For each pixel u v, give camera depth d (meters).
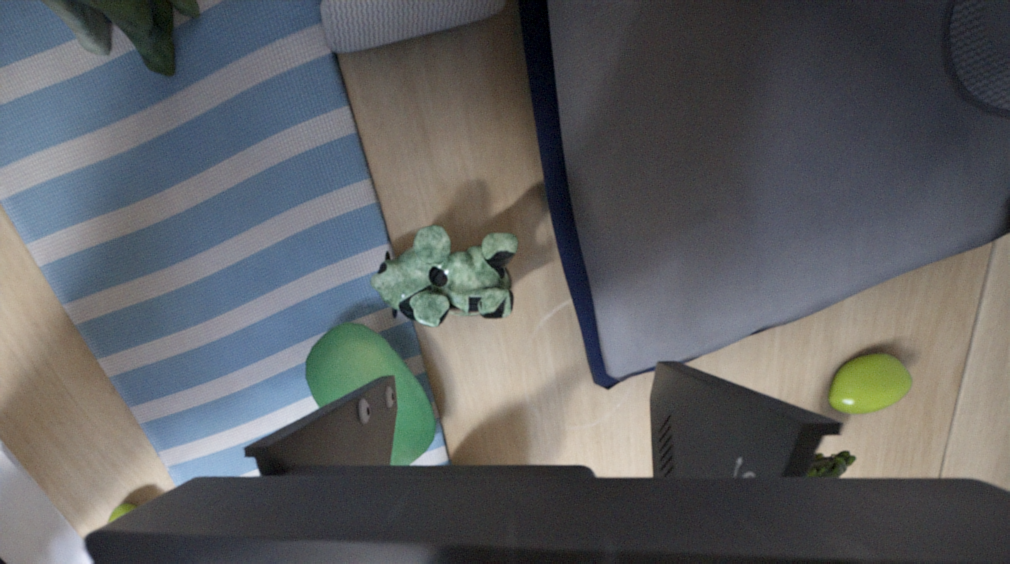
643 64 0.169
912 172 0.197
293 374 0.241
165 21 0.174
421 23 0.171
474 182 0.211
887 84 0.184
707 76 0.175
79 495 0.265
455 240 0.221
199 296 0.221
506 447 0.272
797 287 0.209
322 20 0.170
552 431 0.269
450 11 0.169
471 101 0.197
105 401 0.242
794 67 0.177
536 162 0.209
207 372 0.237
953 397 0.279
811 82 0.180
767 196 0.195
